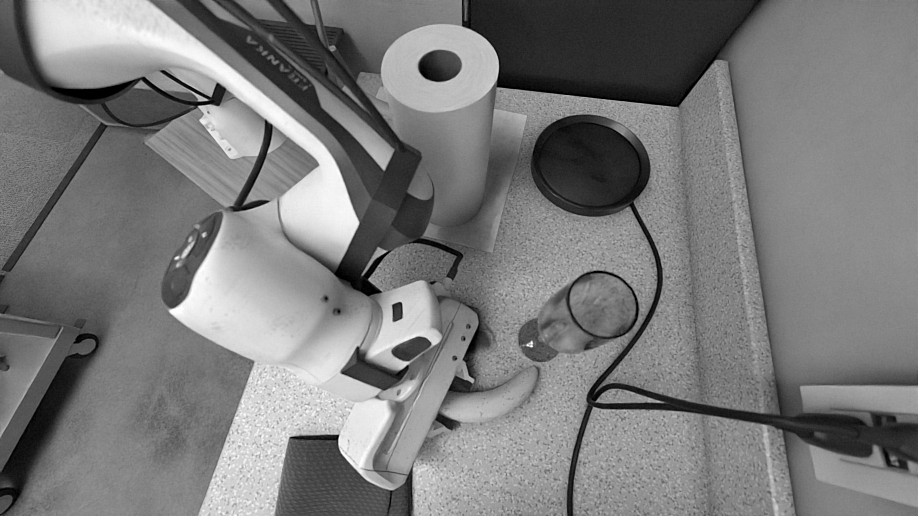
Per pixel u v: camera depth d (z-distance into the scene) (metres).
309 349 0.246
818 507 0.289
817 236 0.326
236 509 0.389
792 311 0.340
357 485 0.383
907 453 0.189
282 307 0.226
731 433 0.364
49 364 1.184
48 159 1.697
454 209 0.458
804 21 0.379
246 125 0.714
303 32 0.182
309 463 0.379
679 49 0.511
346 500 0.379
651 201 0.518
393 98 0.302
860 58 0.312
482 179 0.436
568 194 0.507
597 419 0.414
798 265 0.341
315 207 0.264
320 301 0.245
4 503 1.142
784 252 0.359
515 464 0.398
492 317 0.460
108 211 1.584
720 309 0.408
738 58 0.480
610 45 0.523
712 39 0.490
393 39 1.354
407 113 0.305
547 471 0.395
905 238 0.258
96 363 1.340
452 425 0.393
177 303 0.207
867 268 0.280
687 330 0.449
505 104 0.591
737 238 0.399
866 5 0.315
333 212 0.259
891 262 0.265
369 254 0.278
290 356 0.241
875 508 0.251
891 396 0.220
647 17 0.478
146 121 1.685
